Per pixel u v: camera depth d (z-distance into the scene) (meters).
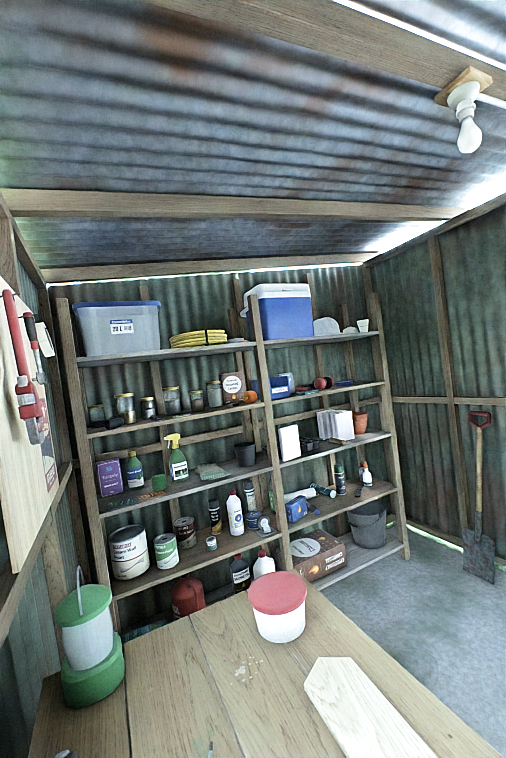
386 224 2.095
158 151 0.995
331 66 0.811
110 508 1.452
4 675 0.615
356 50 0.690
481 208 1.800
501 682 1.306
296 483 2.322
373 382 2.136
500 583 1.853
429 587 1.905
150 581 1.493
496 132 1.243
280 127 0.989
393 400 2.544
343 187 1.466
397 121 1.079
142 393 1.890
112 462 1.652
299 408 2.364
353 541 2.305
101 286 1.815
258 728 0.488
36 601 0.894
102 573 1.396
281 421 2.234
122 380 1.857
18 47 0.620
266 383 1.773
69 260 1.652
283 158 1.156
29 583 0.836
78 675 0.555
